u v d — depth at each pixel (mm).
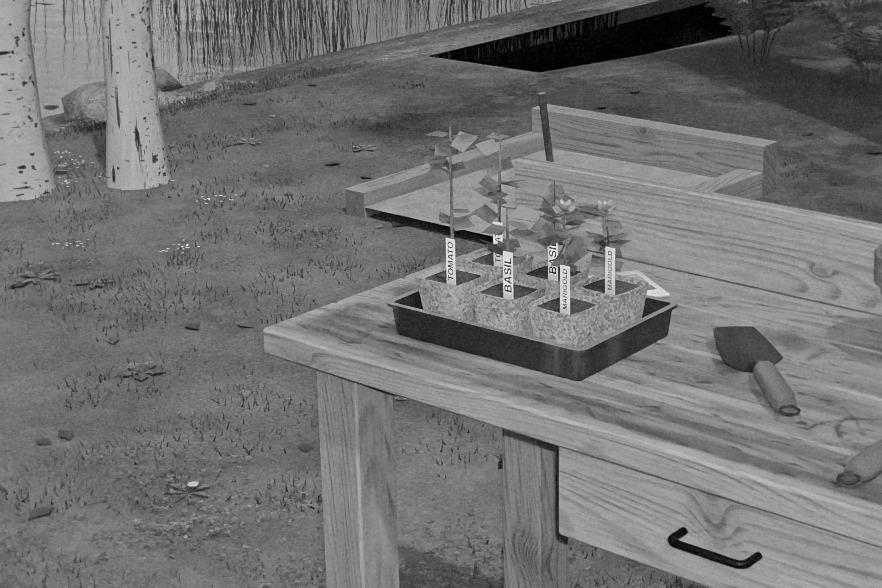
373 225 5804
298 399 4378
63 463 4041
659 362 2183
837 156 6520
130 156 6271
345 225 5811
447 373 2163
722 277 2473
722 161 6091
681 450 1928
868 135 6813
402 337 2286
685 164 6197
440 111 7371
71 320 4977
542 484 2677
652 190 2515
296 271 5356
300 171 6488
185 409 4333
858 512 1784
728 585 1952
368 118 7279
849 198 5982
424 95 7673
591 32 13795
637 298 2221
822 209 5864
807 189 6101
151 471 3988
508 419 2076
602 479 2036
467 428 4181
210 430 4205
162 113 7644
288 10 11657
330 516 2410
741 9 8269
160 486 3911
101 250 5607
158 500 3843
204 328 4889
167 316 4991
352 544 2394
